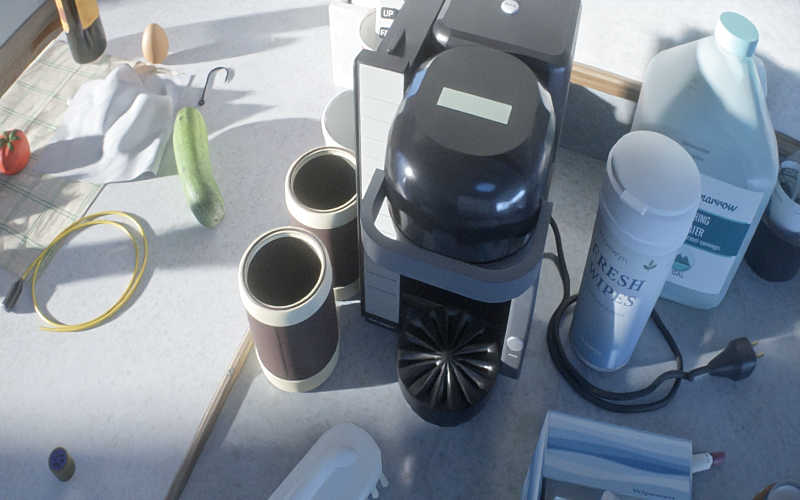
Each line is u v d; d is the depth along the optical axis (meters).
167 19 0.970
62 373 0.590
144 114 0.779
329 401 0.582
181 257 0.681
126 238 0.698
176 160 0.735
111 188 0.746
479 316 0.612
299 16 0.959
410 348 0.572
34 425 0.553
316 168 0.630
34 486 0.515
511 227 0.399
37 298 0.645
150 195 0.737
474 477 0.538
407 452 0.552
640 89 0.679
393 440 0.559
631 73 0.686
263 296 0.588
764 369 0.589
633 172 0.467
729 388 0.579
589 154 0.772
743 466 0.529
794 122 0.627
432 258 0.394
